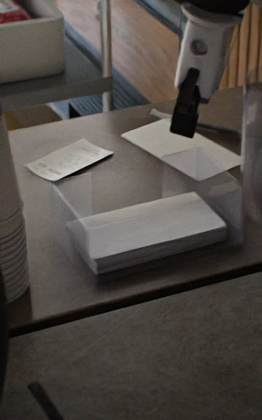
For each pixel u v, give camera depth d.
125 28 2.642
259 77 2.041
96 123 1.396
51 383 0.922
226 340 0.973
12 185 0.994
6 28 2.389
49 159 1.303
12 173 0.992
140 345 0.968
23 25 2.400
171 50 2.392
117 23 2.689
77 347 0.966
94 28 2.870
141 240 1.097
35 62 2.463
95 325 0.995
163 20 2.415
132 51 2.632
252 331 0.984
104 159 1.307
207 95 1.203
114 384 0.920
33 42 2.433
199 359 0.949
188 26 1.161
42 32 2.428
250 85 1.499
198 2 1.138
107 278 1.080
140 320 1.001
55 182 1.257
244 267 1.099
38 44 2.441
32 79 2.485
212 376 0.928
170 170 1.281
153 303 1.025
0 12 2.528
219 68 1.194
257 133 1.366
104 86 2.446
